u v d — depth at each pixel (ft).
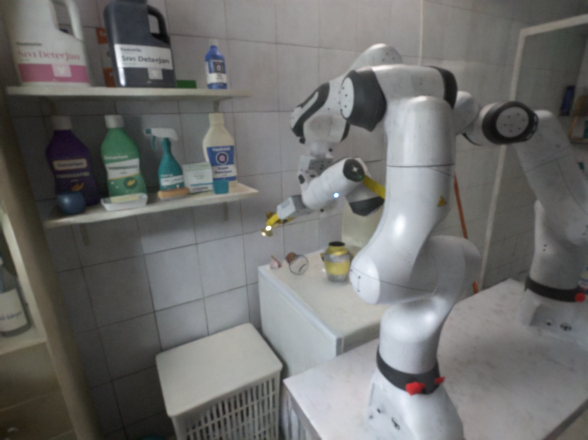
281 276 4.188
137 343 4.128
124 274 3.825
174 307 4.250
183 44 3.500
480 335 2.957
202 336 4.578
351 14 4.411
